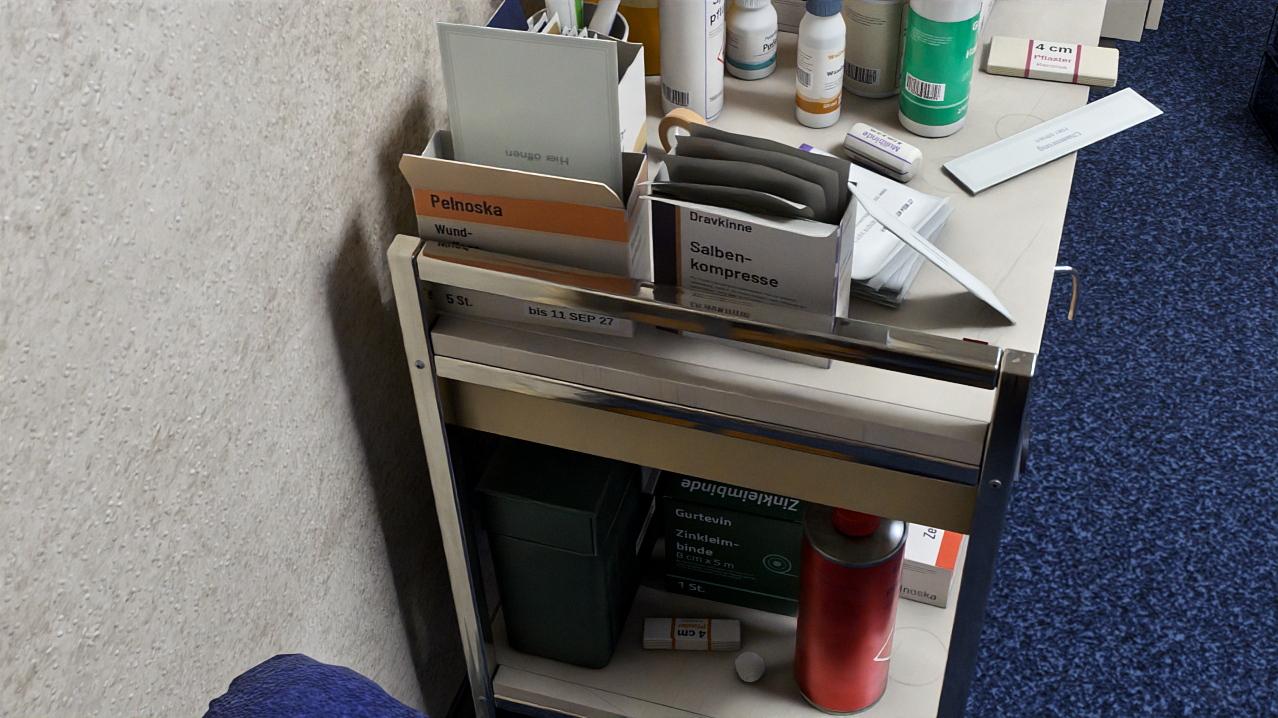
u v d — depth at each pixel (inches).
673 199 40.32
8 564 32.85
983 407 42.04
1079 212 87.01
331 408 46.82
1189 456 74.50
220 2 36.58
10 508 32.54
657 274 42.99
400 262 42.90
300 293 43.41
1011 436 40.52
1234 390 77.37
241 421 41.53
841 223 39.66
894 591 51.69
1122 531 71.52
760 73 52.44
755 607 58.88
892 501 45.04
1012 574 70.04
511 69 41.00
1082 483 73.55
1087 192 88.18
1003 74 52.33
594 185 39.41
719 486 55.99
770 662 57.40
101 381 34.86
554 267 42.16
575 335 44.42
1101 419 76.30
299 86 41.06
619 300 41.39
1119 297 82.20
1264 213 86.49
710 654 57.71
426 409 47.06
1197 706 65.09
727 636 57.33
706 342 44.07
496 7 53.44
